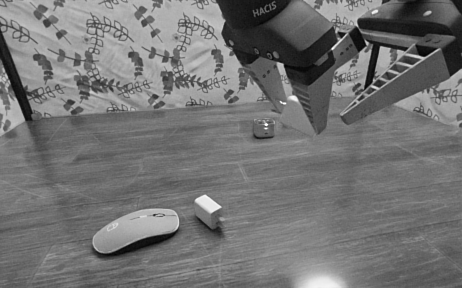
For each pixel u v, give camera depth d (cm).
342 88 102.2
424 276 29.4
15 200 42.7
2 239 34.8
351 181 47.4
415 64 19.6
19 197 43.4
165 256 32.1
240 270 30.2
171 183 47.1
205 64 86.5
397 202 41.7
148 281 28.9
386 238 34.6
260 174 49.8
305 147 60.8
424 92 80.7
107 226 33.9
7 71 73.1
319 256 32.0
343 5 88.4
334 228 36.4
